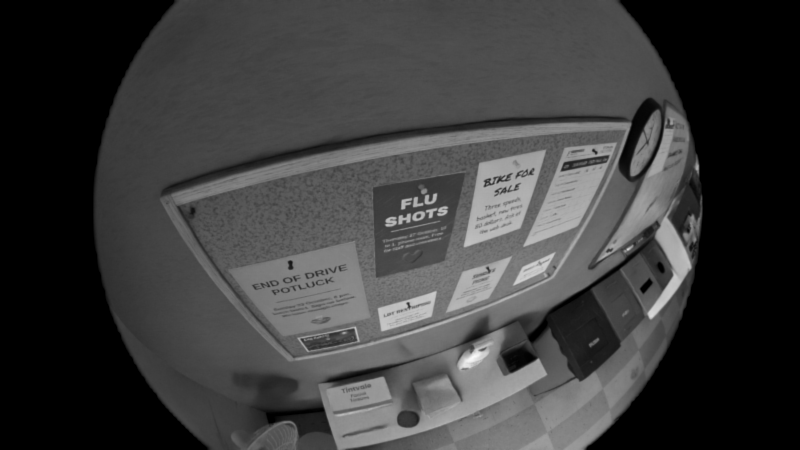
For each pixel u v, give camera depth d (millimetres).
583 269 1076
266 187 332
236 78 242
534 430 1275
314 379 930
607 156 527
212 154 287
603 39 320
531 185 496
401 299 625
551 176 500
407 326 747
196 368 667
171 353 568
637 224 1032
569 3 267
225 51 216
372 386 902
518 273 753
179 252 358
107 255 280
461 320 890
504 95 361
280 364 749
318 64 266
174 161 269
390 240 472
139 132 218
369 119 331
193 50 197
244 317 524
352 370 947
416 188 412
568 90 384
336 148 327
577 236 731
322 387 957
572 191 564
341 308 574
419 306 677
